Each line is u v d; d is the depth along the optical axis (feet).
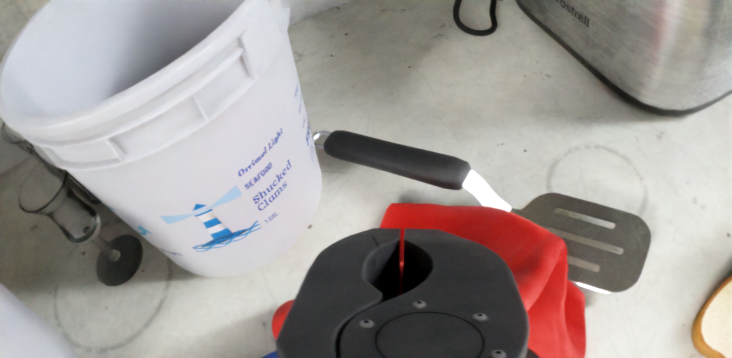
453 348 0.366
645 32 1.157
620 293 1.070
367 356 0.359
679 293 1.036
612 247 1.140
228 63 0.784
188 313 1.220
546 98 1.446
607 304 1.062
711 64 1.140
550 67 1.519
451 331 0.389
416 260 0.584
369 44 1.711
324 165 1.428
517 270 1.001
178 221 1.002
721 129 1.276
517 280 0.956
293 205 1.197
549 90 1.463
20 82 0.907
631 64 1.263
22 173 1.658
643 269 1.091
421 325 0.398
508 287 0.455
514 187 1.286
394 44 1.691
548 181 1.279
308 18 1.864
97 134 0.741
